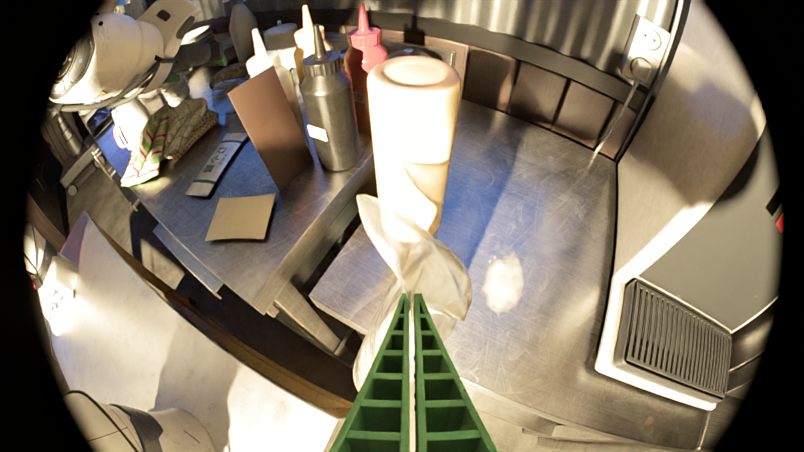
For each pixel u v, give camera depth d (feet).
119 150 1.642
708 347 0.782
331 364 3.431
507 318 1.139
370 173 1.494
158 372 1.100
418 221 0.947
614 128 1.605
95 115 2.197
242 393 1.107
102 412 0.461
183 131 1.428
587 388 0.948
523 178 1.564
